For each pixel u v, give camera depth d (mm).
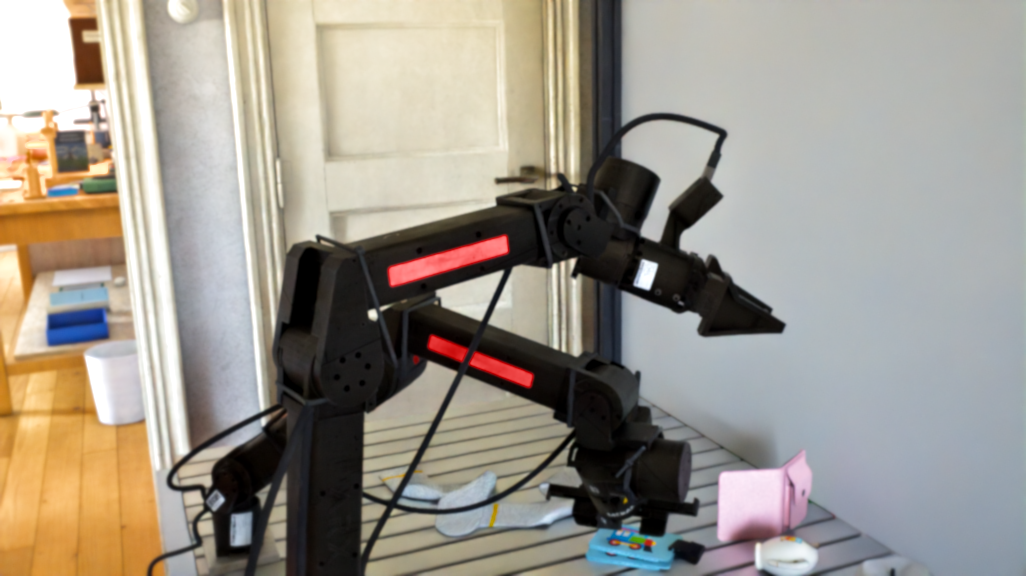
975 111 1016
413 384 2685
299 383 765
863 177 1177
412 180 2550
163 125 2287
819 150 1245
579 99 2660
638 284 927
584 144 2717
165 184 2316
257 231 2407
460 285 2678
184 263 2370
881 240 1162
